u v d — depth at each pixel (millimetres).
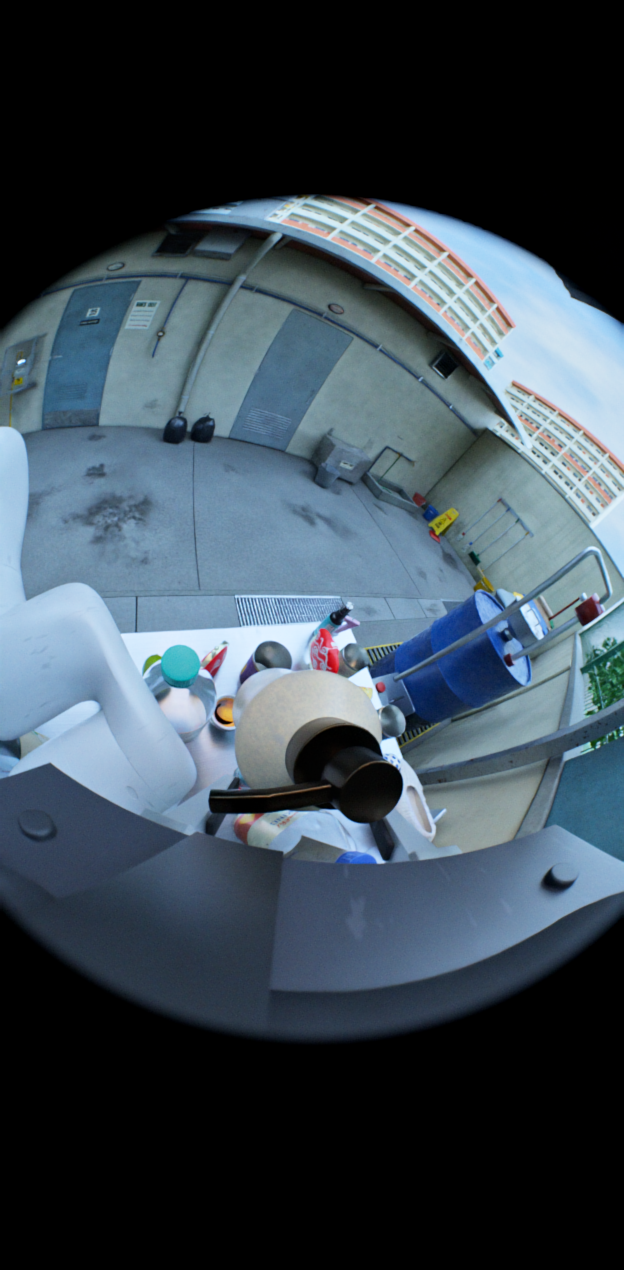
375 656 1902
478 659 1036
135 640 454
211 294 1025
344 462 3399
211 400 2354
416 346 2100
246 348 1855
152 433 2276
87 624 135
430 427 3534
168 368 1733
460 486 4435
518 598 1049
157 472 1958
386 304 1469
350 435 3456
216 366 1956
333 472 3262
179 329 1323
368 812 54
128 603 1286
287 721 93
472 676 1074
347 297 1376
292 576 2045
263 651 518
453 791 648
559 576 576
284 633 646
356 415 3138
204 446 2568
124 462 1822
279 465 3086
